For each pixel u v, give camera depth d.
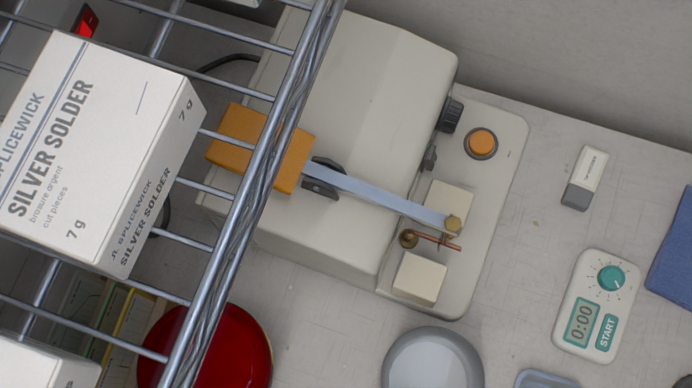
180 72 0.323
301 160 0.573
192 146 0.742
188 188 0.729
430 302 0.623
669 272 0.667
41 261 0.701
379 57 0.627
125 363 0.634
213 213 0.613
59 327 0.606
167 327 0.637
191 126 0.303
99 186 0.270
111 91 0.281
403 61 0.628
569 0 0.609
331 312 0.686
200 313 0.268
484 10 0.667
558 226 0.699
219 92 0.758
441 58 0.636
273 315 0.687
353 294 0.690
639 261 0.686
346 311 0.685
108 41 0.668
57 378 0.249
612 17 0.610
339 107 0.615
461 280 0.659
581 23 0.633
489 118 0.703
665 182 0.707
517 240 0.697
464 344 0.600
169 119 0.280
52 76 0.285
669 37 0.608
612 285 0.651
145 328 0.659
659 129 0.759
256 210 0.303
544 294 0.681
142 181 0.275
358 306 0.686
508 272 0.689
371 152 0.607
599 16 0.615
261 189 0.301
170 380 0.260
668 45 0.619
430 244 0.670
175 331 0.649
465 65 0.777
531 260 0.691
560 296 0.680
